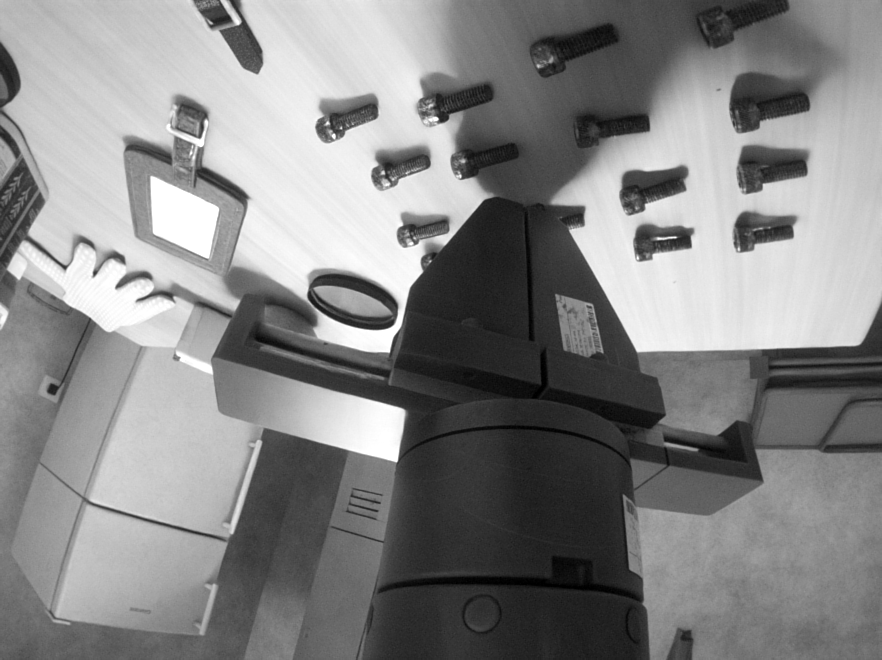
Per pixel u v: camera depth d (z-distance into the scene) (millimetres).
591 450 94
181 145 190
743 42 105
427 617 73
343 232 239
